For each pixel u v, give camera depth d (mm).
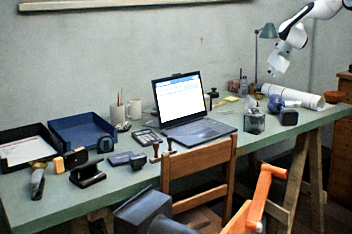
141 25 2109
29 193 1285
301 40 2075
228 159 1507
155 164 1475
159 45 2207
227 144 1476
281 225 2146
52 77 1873
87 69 1973
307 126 1894
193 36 2342
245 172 2889
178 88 1860
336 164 2615
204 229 1628
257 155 2960
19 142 1709
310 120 1915
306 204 2679
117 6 1966
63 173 1422
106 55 2021
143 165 1424
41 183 1333
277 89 2259
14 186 1336
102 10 1955
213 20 2410
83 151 1473
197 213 1745
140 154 1431
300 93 2130
